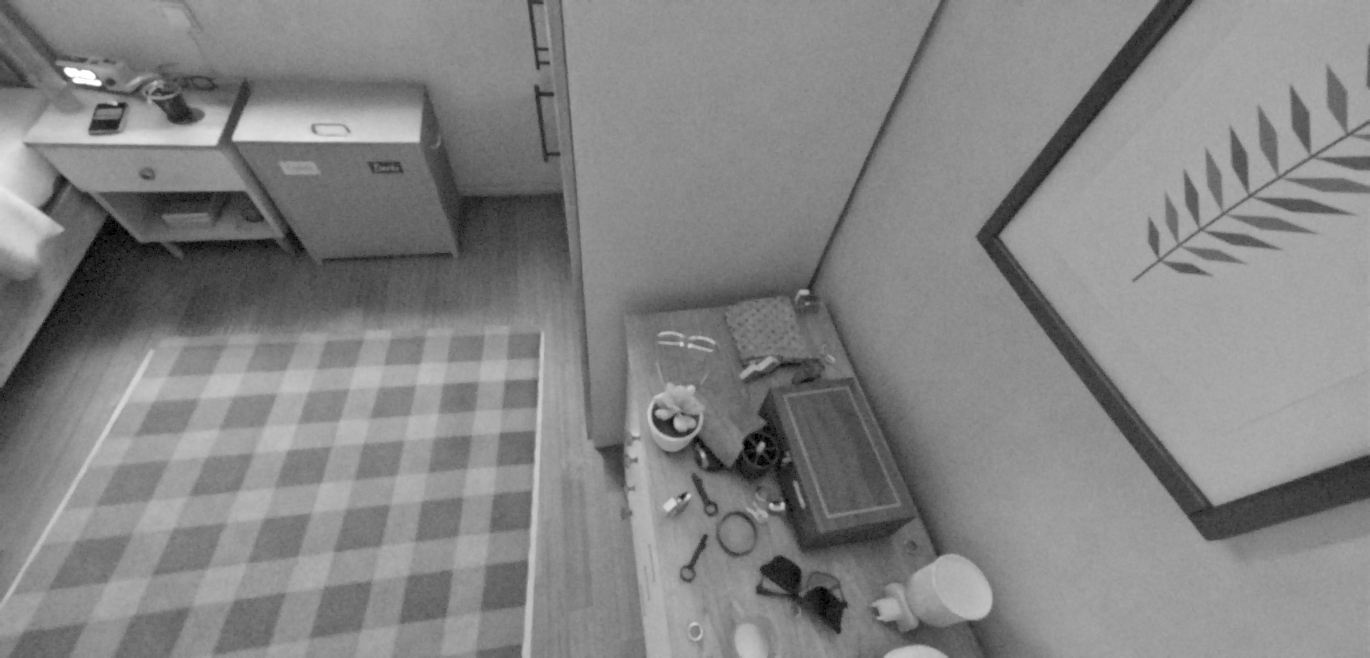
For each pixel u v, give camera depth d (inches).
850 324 48.08
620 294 49.61
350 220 83.90
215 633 60.28
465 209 100.43
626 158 37.85
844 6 32.50
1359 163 17.86
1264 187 19.89
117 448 70.41
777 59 34.21
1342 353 18.51
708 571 35.95
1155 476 23.78
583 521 69.75
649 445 40.64
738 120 37.12
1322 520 19.80
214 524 66.18
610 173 38.61
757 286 52.53
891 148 40.24
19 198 65.03
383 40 79.78
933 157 35.95
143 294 83.49
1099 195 25.18
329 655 59.77
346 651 60.06
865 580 36.69
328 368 78.87
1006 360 31.51
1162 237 22.91
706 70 33.86
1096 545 27.59
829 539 35.73
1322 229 18.67
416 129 76.82
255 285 86.20
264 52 78.91
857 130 39.78
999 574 33.97
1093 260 25.65
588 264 45.65
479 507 69.43
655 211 42.26
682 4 30.61
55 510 66.20
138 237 81.89
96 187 74.31
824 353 46.99
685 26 31.56
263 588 62.81
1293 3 19.04
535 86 48.82
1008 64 29.94
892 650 32.15
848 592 36.15
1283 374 19.86
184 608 61.37
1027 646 32.63
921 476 40.28
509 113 91.25
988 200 31.78
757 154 39.72
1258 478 20.86
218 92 77.55
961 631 35.62
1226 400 21.44
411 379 78.98
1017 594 32.81
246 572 63.59
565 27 30.44
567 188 39.05
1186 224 22.10
